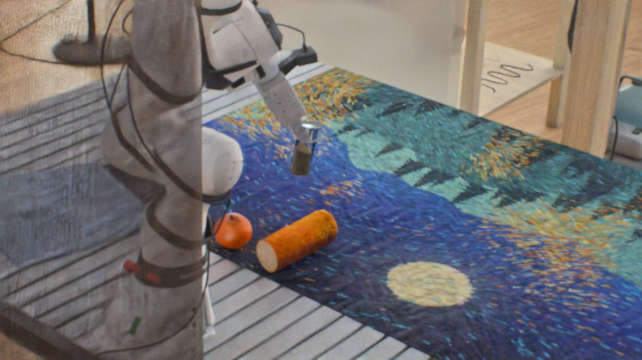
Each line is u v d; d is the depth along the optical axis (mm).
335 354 2300
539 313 2442
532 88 4625
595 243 2685
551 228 2735
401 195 2841
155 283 1412
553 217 2778
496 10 6032
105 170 1289
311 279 2518
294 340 2334
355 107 3249
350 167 2952
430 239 2674
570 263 2610
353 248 2630
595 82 3360
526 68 4775
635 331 2400
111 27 1233
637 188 2914
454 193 2859
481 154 3038
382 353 2308
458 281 2532
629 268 2601
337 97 3300
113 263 1344
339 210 2770
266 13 2497
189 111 1370
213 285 2487
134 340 1410
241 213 2742
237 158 2177
